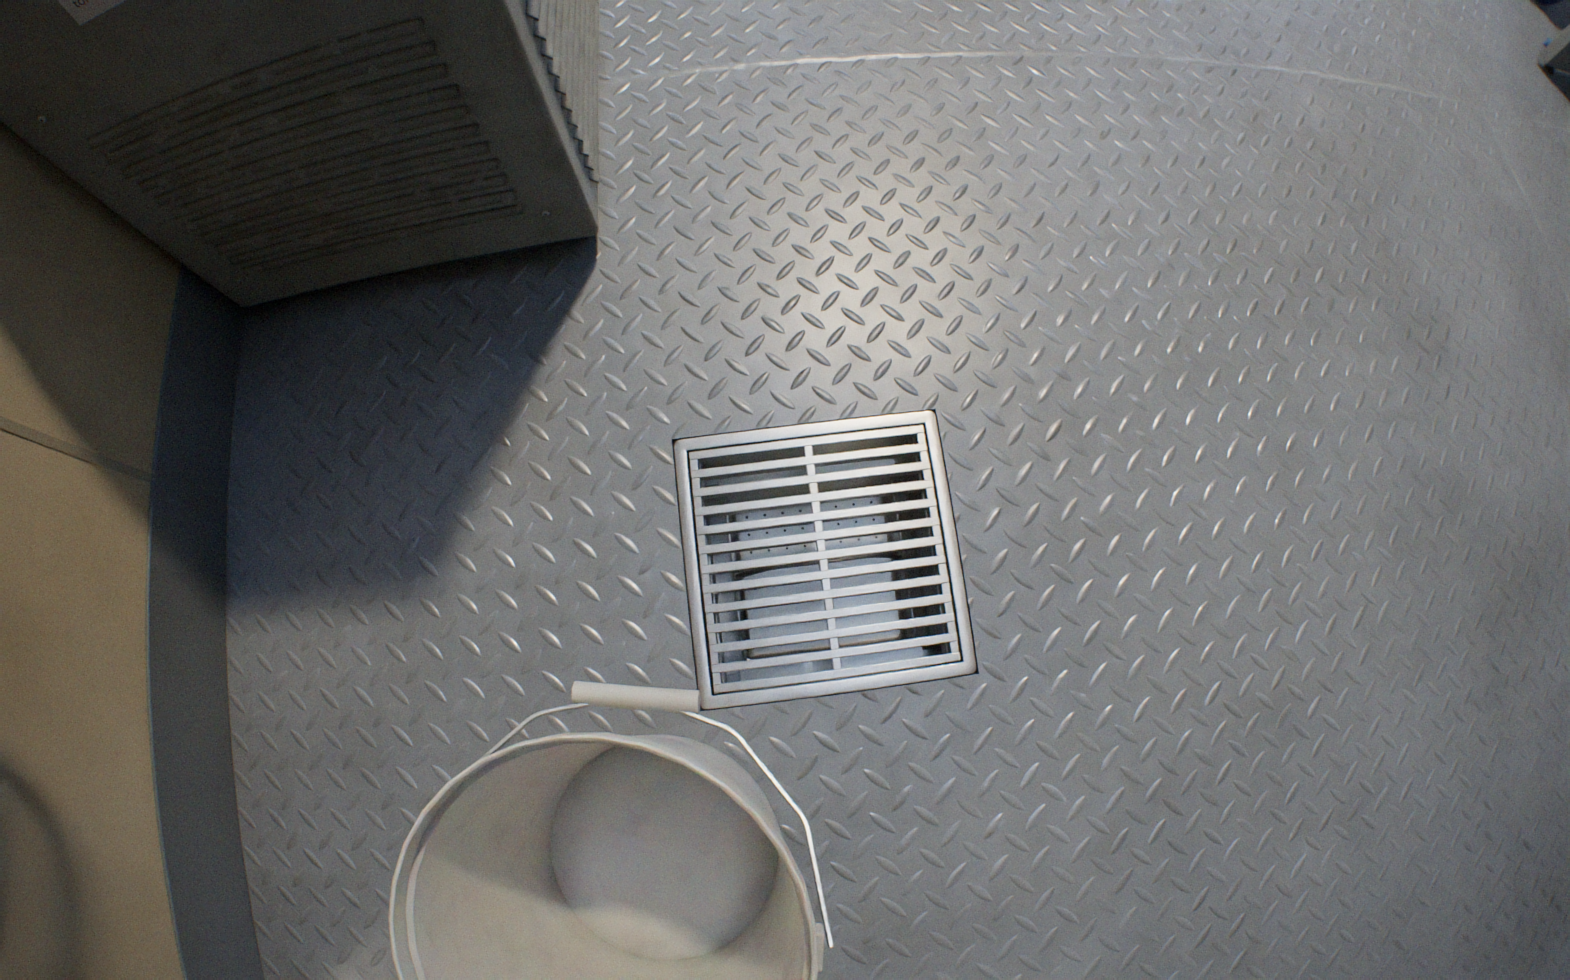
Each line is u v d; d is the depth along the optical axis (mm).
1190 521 710
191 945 507
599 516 703
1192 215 788
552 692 668
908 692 673
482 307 749
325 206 581
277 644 670
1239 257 777
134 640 537
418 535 697
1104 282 764
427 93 489
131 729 512
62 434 468
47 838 384
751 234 769
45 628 430
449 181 599
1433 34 901
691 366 736
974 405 732
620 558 695
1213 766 658
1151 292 764
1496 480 727
